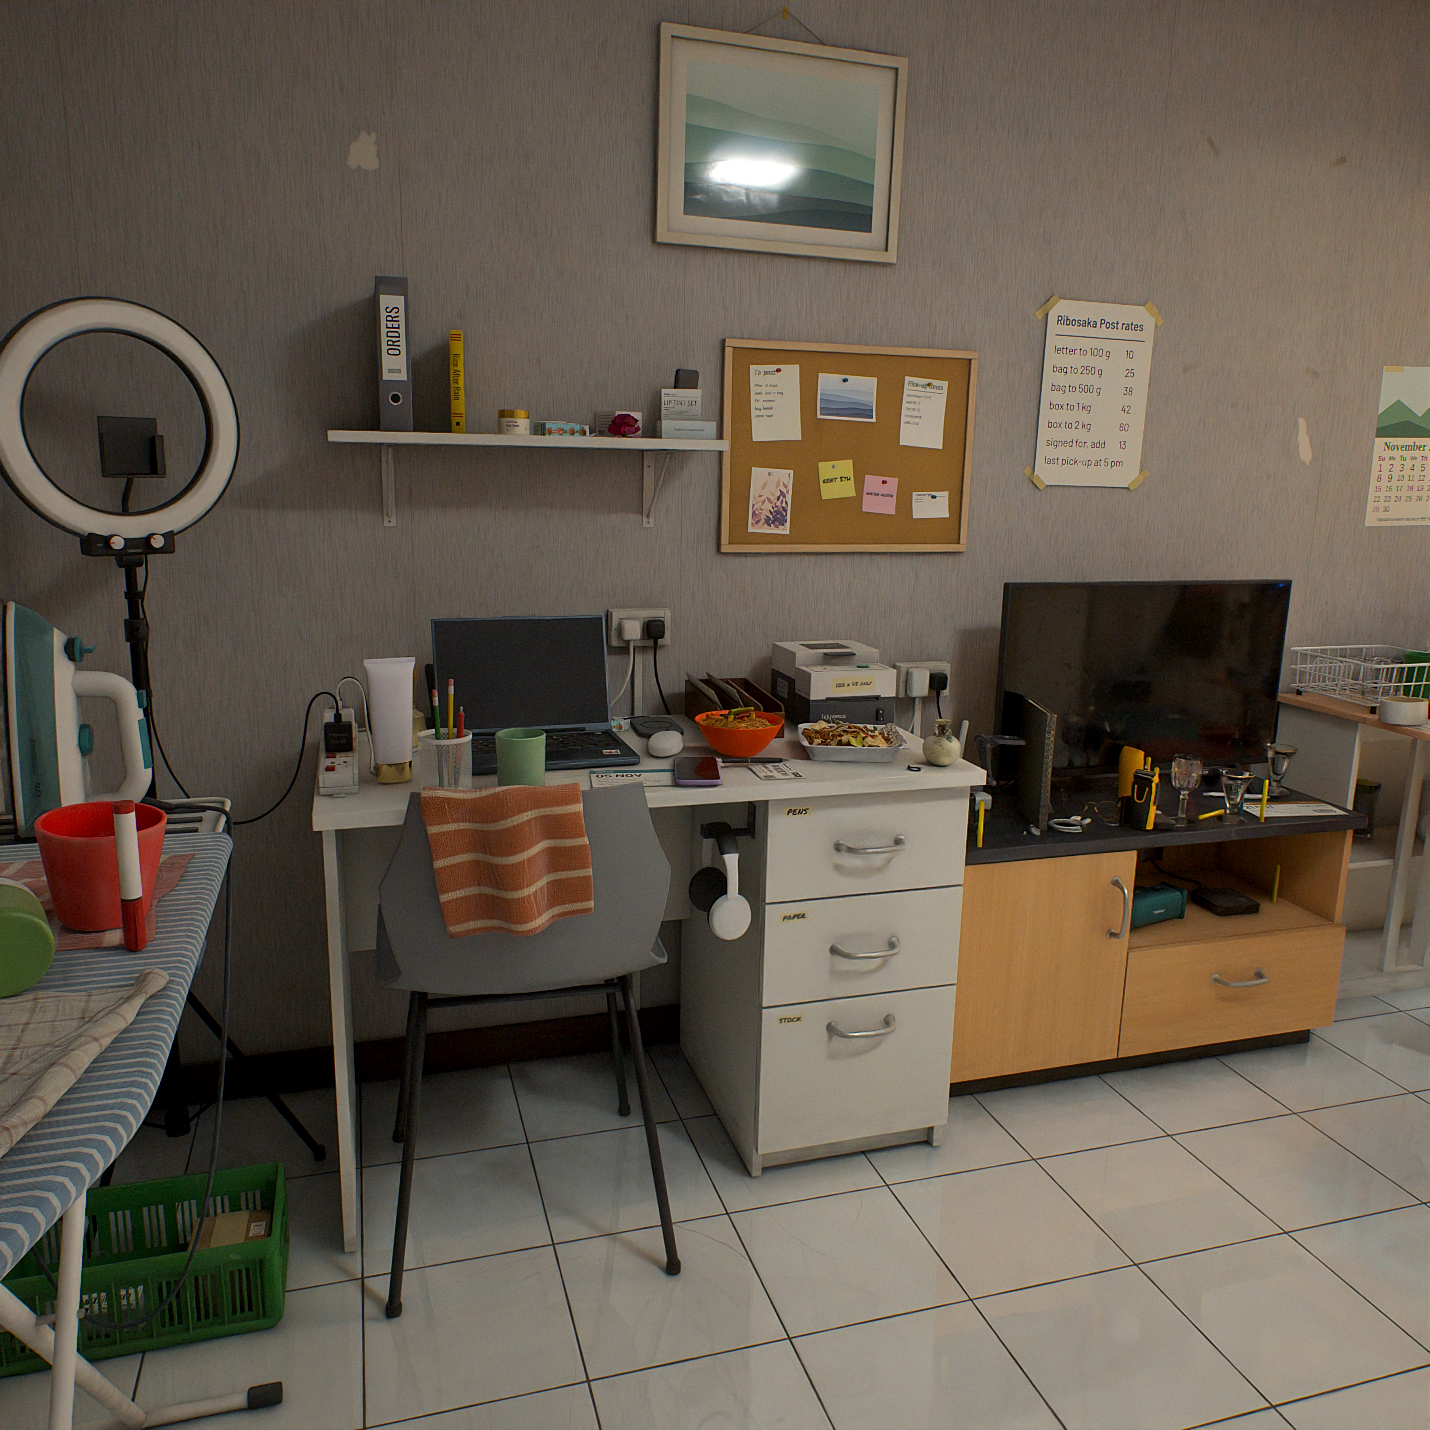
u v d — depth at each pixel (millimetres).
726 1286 1809
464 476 2202
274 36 1964
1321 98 2570
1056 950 2306
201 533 2089
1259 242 2599
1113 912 2328
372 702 1806
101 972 985
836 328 2355
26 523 2005
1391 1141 2239
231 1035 2291
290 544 2137
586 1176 2079
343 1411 1558
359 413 2125
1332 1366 1671
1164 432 2628
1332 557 2839
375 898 2207
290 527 2131
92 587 2056
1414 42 2610
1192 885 2746
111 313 1729
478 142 2090
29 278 1933
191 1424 1532
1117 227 2491
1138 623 2500
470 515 2220
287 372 2076
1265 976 2444
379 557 2187
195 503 1863
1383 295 2725
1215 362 2630
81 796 1375
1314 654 2745
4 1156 727
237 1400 1548
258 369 2061
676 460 2315
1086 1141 2219
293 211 2026
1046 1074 2426
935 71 2306
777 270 2296
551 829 1623
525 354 2189
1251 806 2511
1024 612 2413
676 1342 1692
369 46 2008
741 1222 1962
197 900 1148
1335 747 2701
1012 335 2471
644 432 2285
